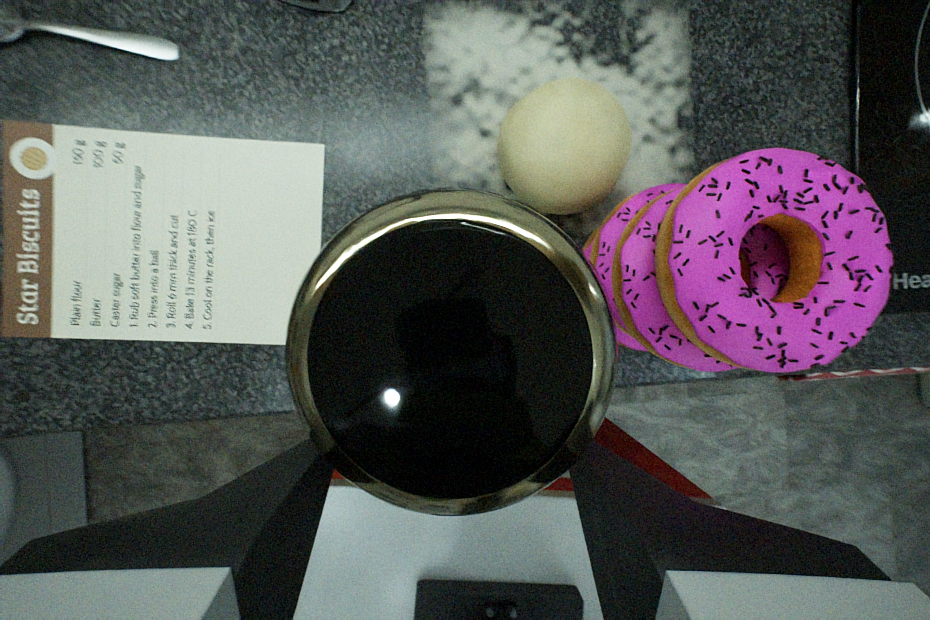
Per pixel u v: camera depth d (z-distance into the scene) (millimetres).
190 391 310
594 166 271
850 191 190
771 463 1312
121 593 63
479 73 317
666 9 325
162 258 305
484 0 315
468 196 93
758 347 185
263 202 308
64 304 301
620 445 527
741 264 236
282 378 314
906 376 1332
